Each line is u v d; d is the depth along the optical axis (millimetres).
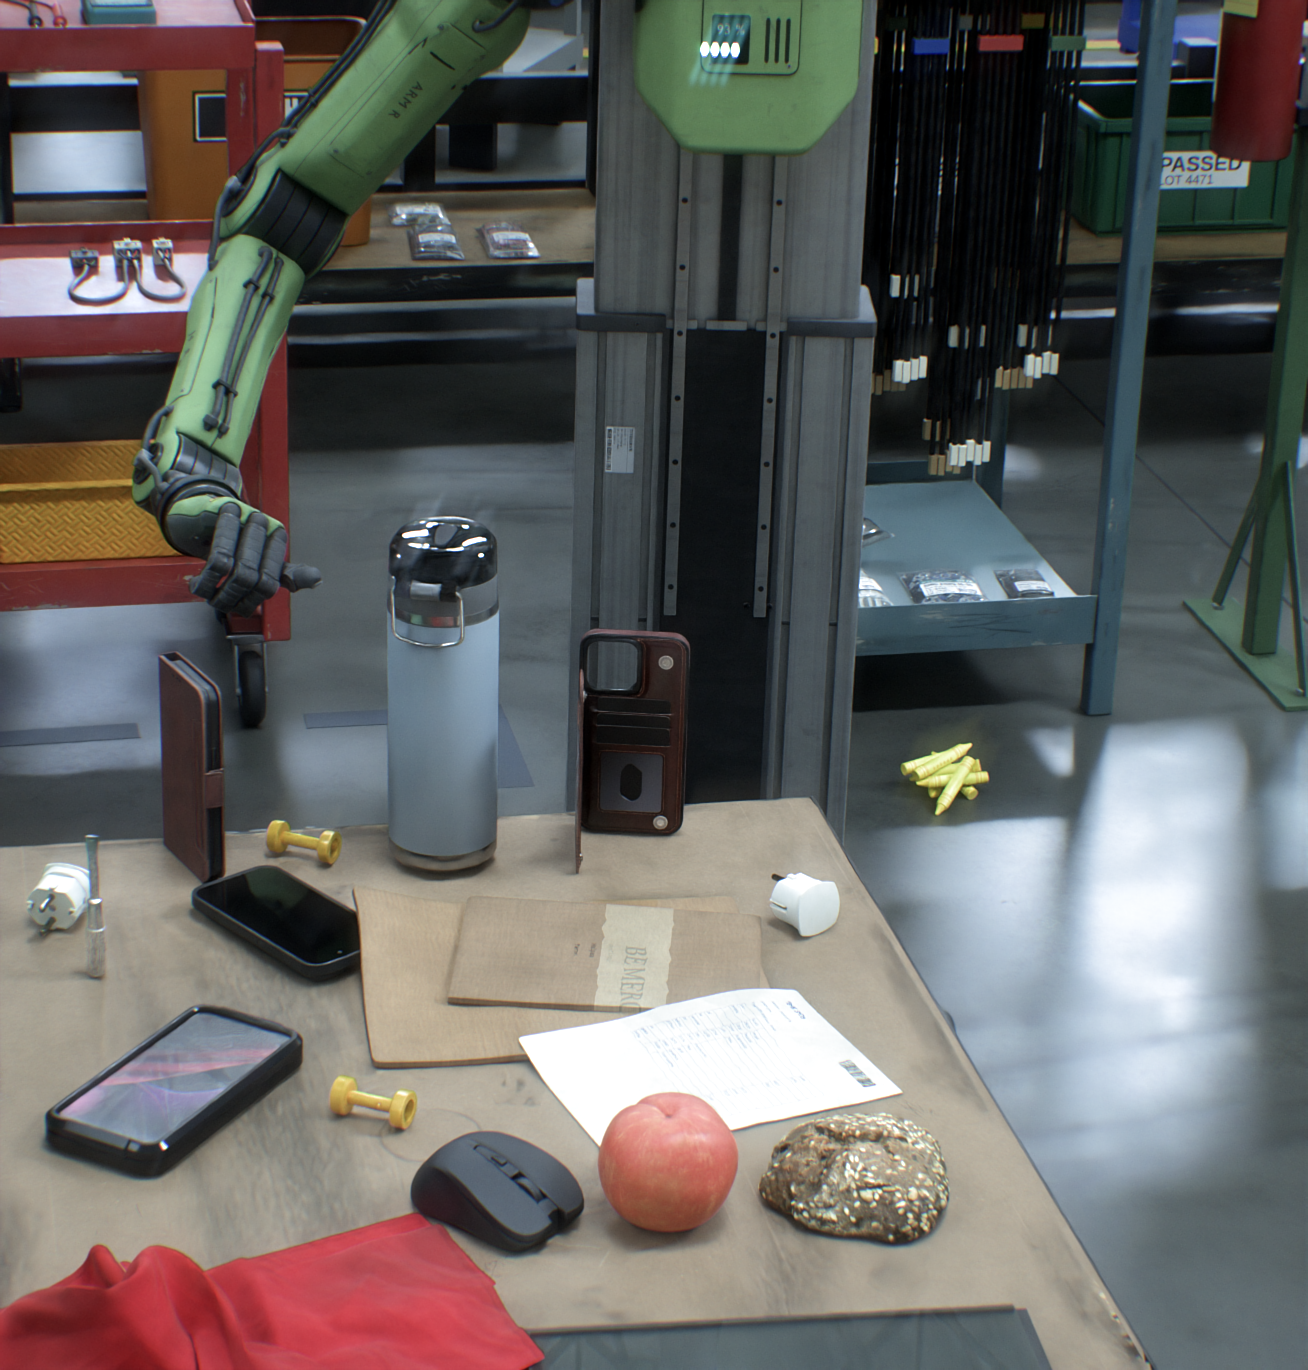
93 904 2258
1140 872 4108
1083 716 4546
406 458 5433
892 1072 2196
